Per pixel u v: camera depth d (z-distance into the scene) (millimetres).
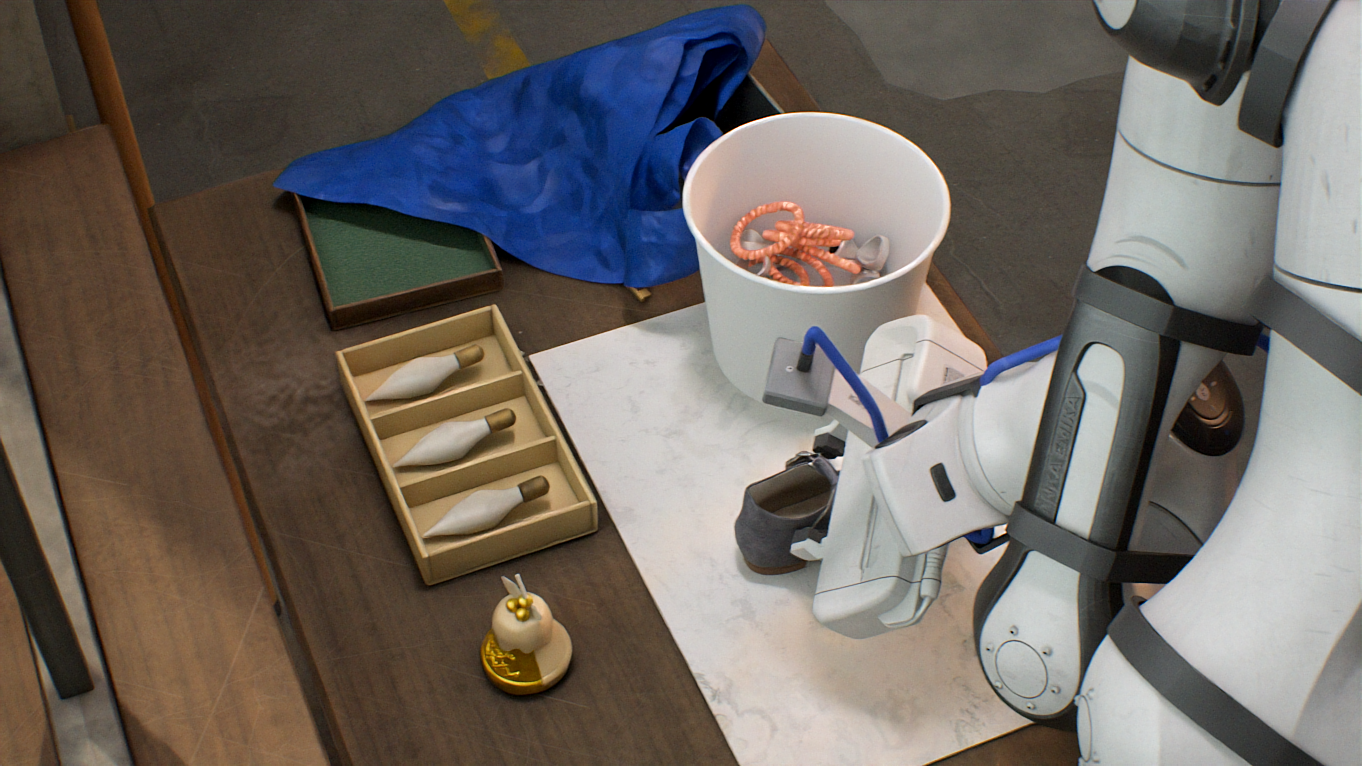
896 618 1155
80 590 1107
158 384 1228
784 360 1119
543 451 1352
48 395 1223
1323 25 754
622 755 1211
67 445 1195
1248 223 922
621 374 1422
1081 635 993
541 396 1369
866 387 1139
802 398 1111
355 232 1526
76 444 1195
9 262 1306
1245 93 777
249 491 1362
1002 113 2958
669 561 1308
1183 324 930
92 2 1682
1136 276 940
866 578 1170
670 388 1412
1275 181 913
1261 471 791
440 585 1301
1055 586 997
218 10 3166
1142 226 944
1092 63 3037
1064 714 1014
